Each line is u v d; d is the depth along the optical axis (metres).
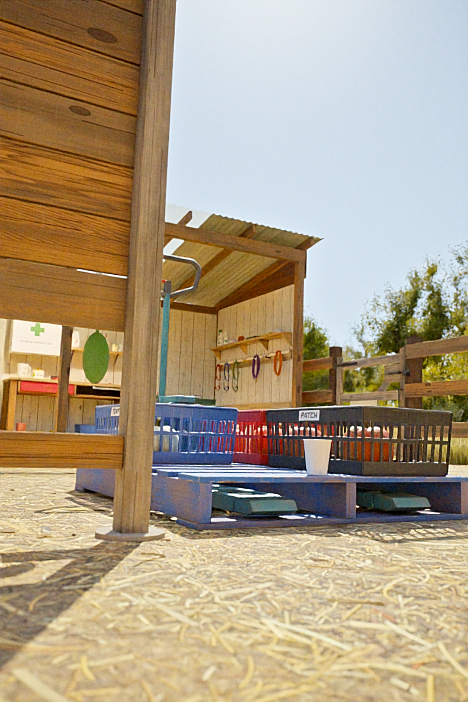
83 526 1.641
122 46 1.674
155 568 1.155
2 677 0.620
